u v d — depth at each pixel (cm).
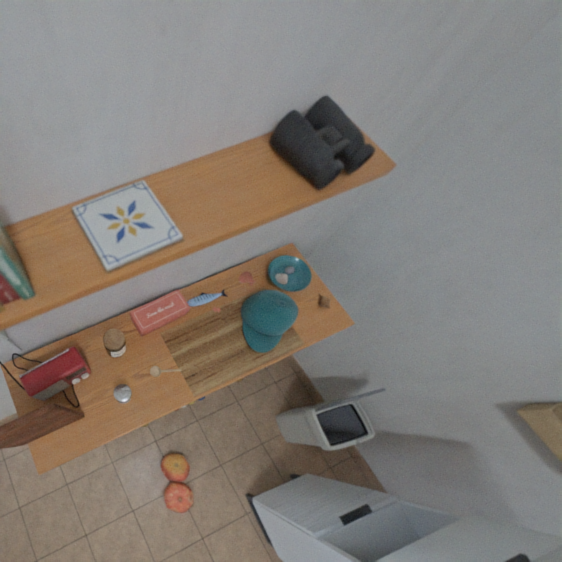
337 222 103.8
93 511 148.9
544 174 61.8
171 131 40.4
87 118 33.9
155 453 157.6
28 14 24.2
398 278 97.5
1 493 151.5
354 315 119.1
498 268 74.4
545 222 64.4
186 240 41.7
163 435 160.6
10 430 48.8
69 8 25.0
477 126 67.6
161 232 40.8
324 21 35.6
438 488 117.3
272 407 165.3
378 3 36.6
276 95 42.5
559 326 69.0
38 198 40.9
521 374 79.0
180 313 84.5
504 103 62.7
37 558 142.5
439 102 62.6
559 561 53.6
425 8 40.1
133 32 28.4
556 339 70.3
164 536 145.4
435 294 89.6
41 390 70.3
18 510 149.0
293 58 38.3
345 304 120.8
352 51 41.3
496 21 48.2
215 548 143.8
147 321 83.0
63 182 40.3
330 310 90.3
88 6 25.4
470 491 105.7
